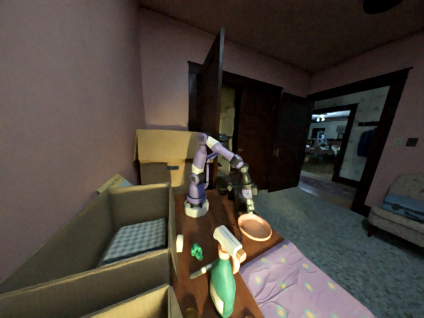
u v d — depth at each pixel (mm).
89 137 435
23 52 236
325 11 1194
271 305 296
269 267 383
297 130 2363
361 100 2731
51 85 295
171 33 1375
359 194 1805
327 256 1137
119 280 195
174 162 1020
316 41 1576
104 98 546
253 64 1854
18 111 226
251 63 1837
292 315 279
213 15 1296
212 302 300
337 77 2015
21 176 228
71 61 360
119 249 390
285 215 1747
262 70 1937
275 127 2284
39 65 267
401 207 1154
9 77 213
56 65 309
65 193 326
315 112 3606
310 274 368
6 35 209
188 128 1679
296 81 2268
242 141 2081
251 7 1197
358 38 1487
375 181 1666
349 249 1225
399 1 650
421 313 753
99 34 514
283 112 2089
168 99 1509
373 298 831
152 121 1493
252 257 420
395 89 1478
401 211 1153
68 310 171
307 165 5115
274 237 510
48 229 275
